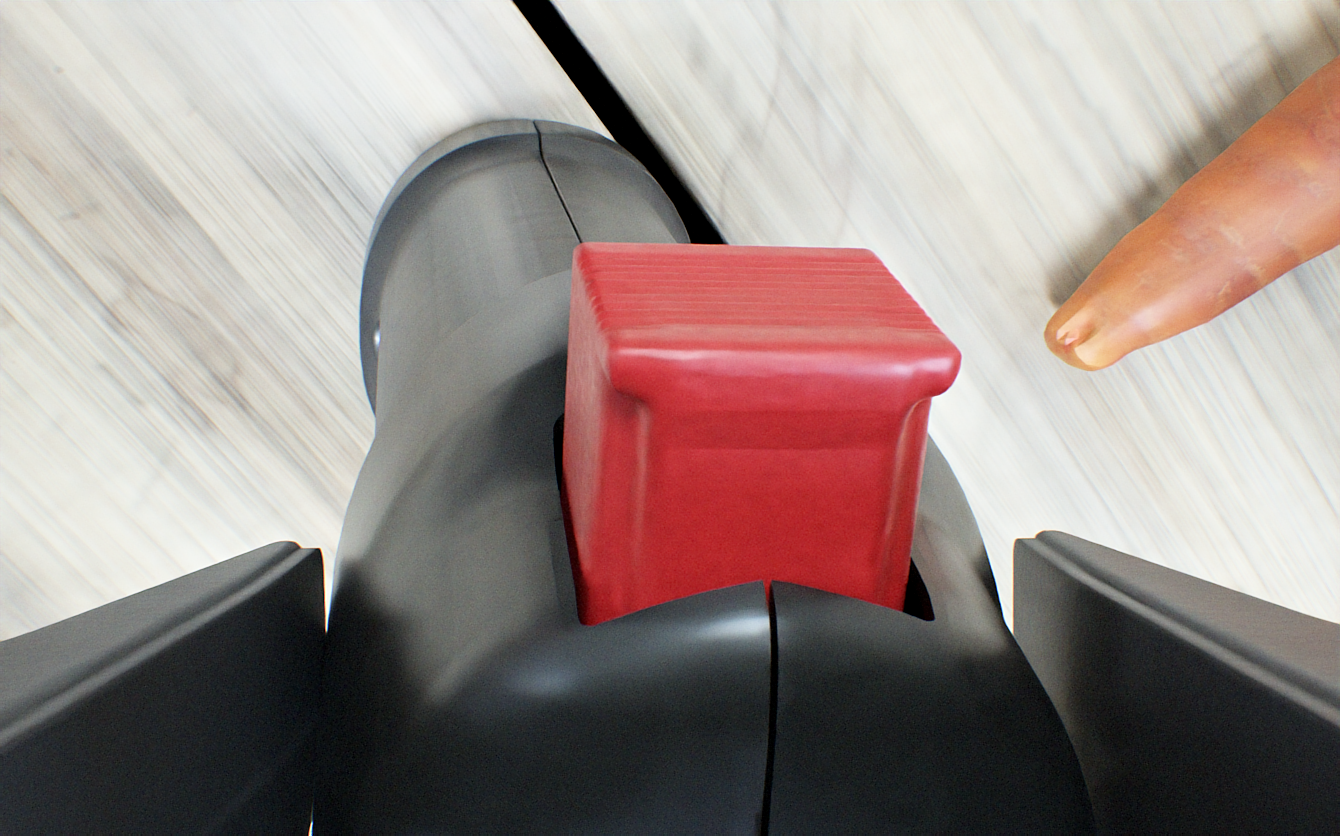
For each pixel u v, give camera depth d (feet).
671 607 0.218
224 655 0.251
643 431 0.213
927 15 0.620
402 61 0.602
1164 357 0.687
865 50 0.622
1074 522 0.712
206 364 0.636
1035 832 0.234
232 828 0.253
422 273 0.485
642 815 0.218
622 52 0.611
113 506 0.653
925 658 0.223
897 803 0.223
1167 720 0.230
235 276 0.624
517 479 0.255
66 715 0.195
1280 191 0.609
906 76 0.628
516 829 0.220
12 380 0.628
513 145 0.575
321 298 0.632
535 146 0.575
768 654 0.215
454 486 0.262
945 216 0.651
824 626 0.217
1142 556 0.723
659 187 0.592
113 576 0.664
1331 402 0.706
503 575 0.236
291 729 0.288
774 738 0.217
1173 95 0.644
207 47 0.591
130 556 0.662
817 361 0.208
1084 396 0.689
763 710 0.215
